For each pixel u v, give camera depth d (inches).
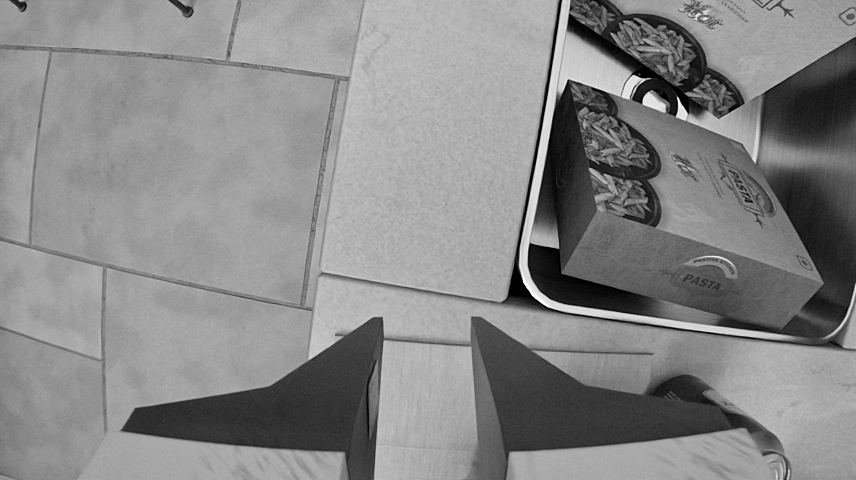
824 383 14.45
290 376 3.59
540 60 13.23
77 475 54.19
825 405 14.56
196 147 49.23
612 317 14.04
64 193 49.75
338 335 14.02
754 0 13.74
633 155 15.48
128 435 2.59
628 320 14.06
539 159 13.51
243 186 49.72
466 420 14.28
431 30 13.14
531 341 14.16
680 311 15.19
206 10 47.54
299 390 3.36
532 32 13.13
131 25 47.62
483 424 3.78
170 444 2.56
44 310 51.40
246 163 49.45
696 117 20.48
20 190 49.71
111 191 49.75
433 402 14.21
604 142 15.62
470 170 13.59
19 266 50.77
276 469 2.46
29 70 48.02
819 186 16.42
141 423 2.82
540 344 14.17
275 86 48.54
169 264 50.69
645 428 2.79
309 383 3.48
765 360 14.30
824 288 15.50
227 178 49.62
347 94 13.45
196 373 52.12
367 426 3.57
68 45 47.75
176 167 49.47
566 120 17.82
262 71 48.35
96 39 47.74
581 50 20.17
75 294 51.13
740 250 12.98
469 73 13.28
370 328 4.67
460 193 13.66
